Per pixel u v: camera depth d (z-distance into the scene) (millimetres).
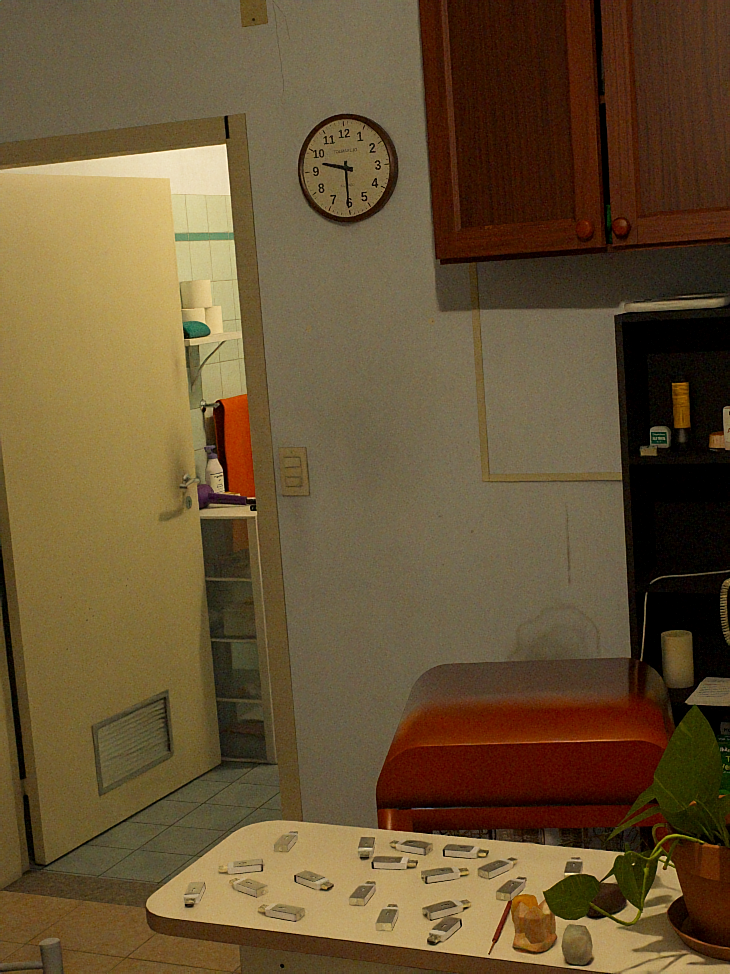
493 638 3644
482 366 3542
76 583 4647
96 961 3871
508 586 3608
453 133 3133
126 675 4869
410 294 3592
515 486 3562
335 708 3847
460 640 3680
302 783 3920
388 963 1827
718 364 3323
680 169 2970
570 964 1739
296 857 2118
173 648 5098
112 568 4804
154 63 3766
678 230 2983
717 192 2949
